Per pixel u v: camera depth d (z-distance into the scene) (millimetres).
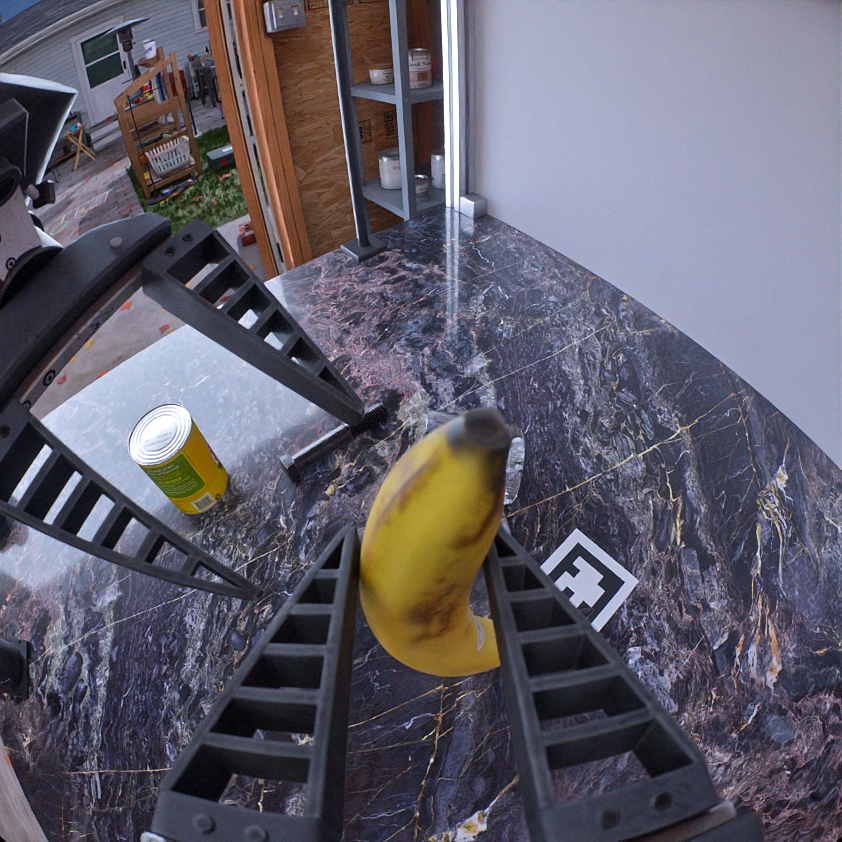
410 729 326
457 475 100
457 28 541
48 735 275
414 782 294
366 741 319
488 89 631
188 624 383
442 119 1575
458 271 708
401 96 1002
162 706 326
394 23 832
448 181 805
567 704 90
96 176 4016
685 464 473
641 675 337
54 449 114
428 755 310
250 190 1386
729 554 399
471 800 281
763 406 519
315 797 63
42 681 316
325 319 647
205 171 3217
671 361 574
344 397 173
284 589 409
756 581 375
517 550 132
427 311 647
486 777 294
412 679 355
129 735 300
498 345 599
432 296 669
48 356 127
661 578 394
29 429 113
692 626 359
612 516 442
